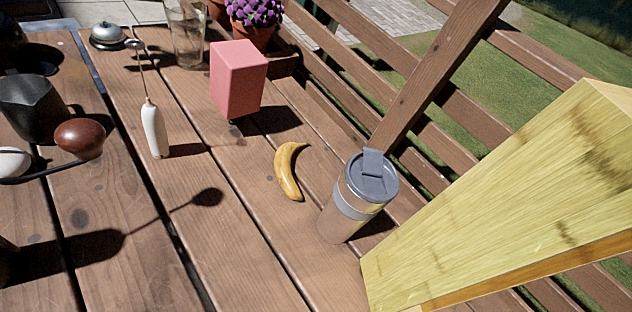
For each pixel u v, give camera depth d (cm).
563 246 19.5
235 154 55.8
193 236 43.5
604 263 173.1
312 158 60.9
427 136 104.3
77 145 27.2
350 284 45.7
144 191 45.8
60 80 55.2
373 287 43.6
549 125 21.0
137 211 43.5
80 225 40.0
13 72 43.2
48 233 38.3
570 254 26.5
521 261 22.1
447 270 29.4
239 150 56.7
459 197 28.6
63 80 55.4
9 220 38.0
